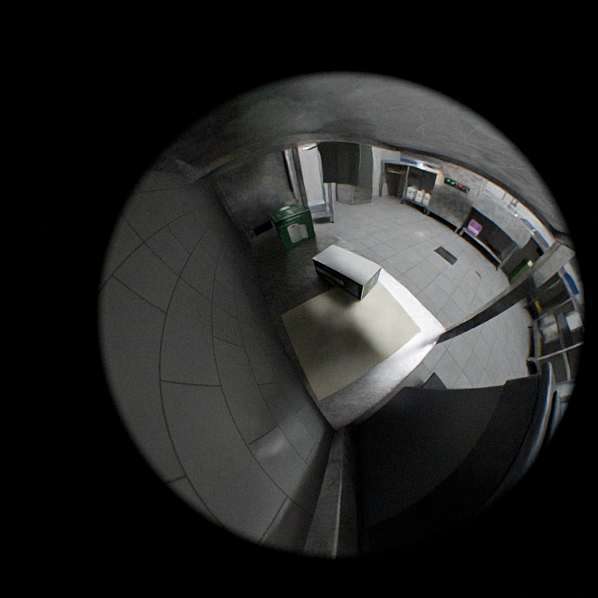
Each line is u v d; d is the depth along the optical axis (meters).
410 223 1.304
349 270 0.429
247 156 0.211
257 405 0.169
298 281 0.554
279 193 0.626
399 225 1.249
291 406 0.270
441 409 0.198
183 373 0.069
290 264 0.616
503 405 0.058
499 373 0.432
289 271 0.590
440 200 1.135
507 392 0.066
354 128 0.064
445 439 0.112
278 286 0.549
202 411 0.066
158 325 0.051
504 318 0.624
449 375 0.518
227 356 0.175
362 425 0.424
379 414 0.429
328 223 1.277
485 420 0.073
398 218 1.365
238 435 0.087
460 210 0.977
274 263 0.633
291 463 0.114
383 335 0.421
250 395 0.171
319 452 0.195
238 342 0.235
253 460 0.072
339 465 0.127
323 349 0.408
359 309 0.471
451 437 0.106
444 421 0.156
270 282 0.565
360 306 0.476
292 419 0.229
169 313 0.075
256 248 0.746
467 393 0.165
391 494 0.061
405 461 0.126
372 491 0.083
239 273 0.446
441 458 0.080
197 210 0.165
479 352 0.543
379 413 0.438
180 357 0.074
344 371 0.374
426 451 0.118
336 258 0.465
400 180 1.763
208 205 0.246
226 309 0.246
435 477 0.053
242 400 0.144
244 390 0.165
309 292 0.521
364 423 0.432
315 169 1.120
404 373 0.360
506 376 0.397
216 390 0.108
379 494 0.071
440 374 0.530
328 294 0.508
